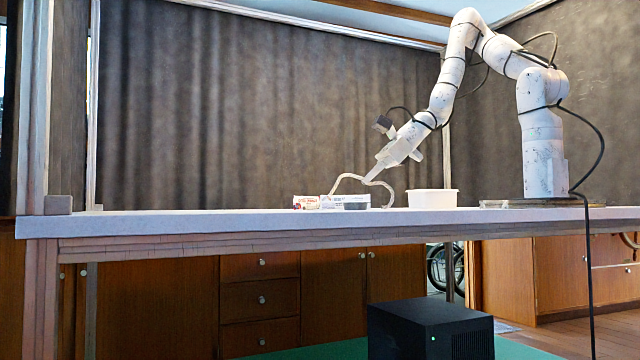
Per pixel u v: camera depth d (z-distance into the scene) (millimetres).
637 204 1600
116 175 1774
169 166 1870
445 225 860
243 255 2177
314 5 2863
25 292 548
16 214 541
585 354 2532
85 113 1696
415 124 1255
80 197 1507
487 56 1240
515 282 3247
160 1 1886
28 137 552
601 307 3446
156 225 613
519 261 3216
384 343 1730
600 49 1755
